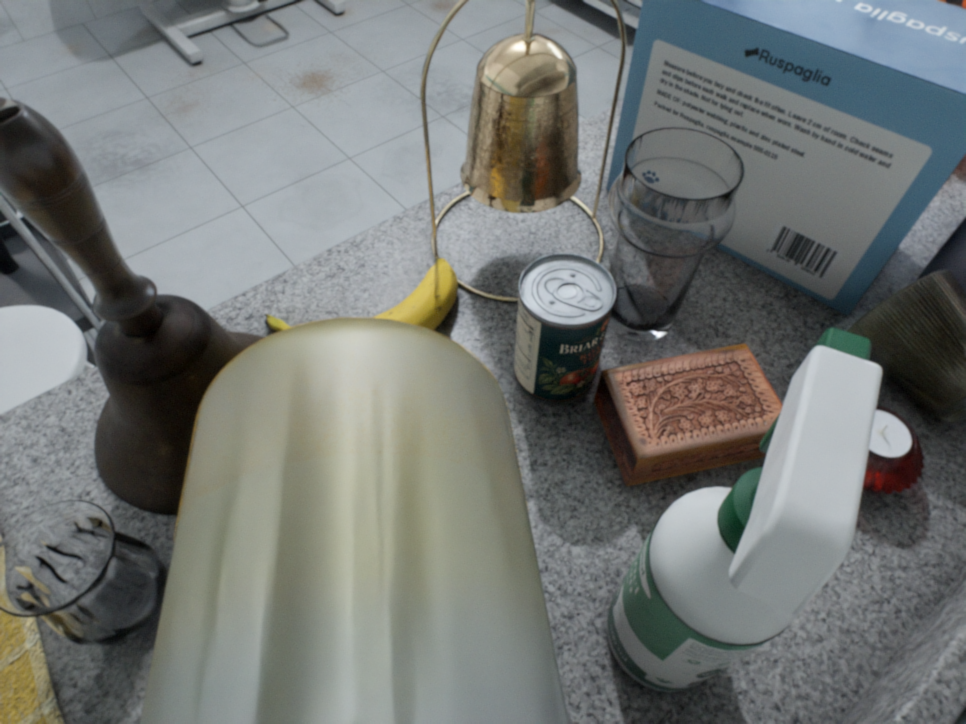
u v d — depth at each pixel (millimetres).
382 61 2516
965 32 440
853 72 429
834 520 188
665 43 508
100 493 449
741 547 212
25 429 480
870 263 504
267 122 2267
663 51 513
